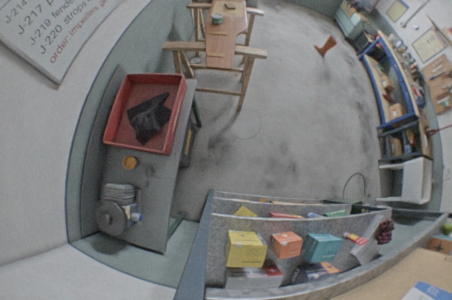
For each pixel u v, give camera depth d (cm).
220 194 140.2
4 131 18.8
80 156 61.9
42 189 37.1
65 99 46.4
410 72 89.1
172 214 149.9
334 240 41.6
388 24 101.7
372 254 40.6
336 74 181.8
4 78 14.0
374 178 151.7
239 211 92.0
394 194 137.9
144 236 72.3
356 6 120.5
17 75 19.0
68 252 39.2
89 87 59.4
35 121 32.7
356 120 167.8
